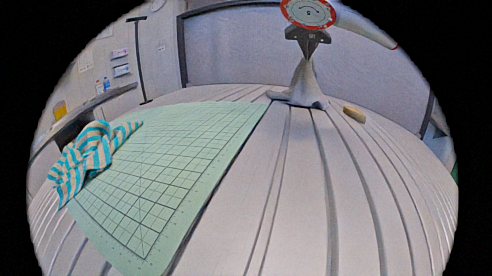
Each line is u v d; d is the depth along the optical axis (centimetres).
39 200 12.9
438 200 11.5
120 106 90.1
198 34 57.4
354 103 66.3
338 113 37.5
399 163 19.0
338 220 11.4
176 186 14.2
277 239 10.6
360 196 13.2
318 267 8.8
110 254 8.7
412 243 8.2
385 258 8.2
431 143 67.5
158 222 11.3
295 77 38.4
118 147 22.8
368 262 8.3
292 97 35.1
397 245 8.6
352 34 32.0
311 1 5.0
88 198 13.2
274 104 37.3
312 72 33.5
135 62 111.9
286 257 9.6
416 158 22.8
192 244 10.3
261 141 20.7
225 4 35.0
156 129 26.4
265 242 11.7
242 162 17.1
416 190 13.6
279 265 9.2
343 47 42.5
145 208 12.3
